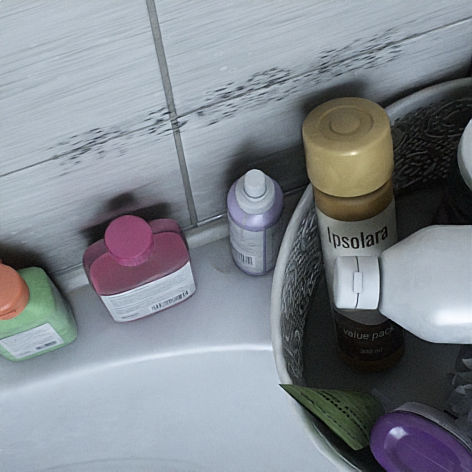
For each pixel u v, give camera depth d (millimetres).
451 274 607
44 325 740
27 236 723
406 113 726
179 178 723
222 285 828
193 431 923
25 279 719
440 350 805
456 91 724
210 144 686
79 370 811
